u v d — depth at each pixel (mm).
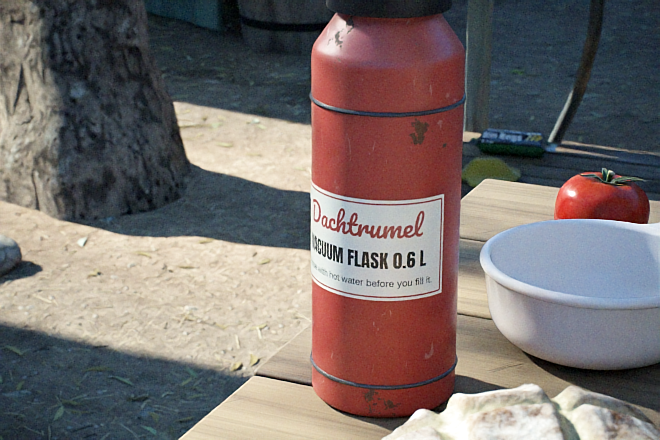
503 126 4175
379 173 763
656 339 842
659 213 1135
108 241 3288
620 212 1027
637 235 941
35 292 3006
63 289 3021
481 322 936
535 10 5731
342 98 758
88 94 3461
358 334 795
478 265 1030
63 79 3452
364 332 793
